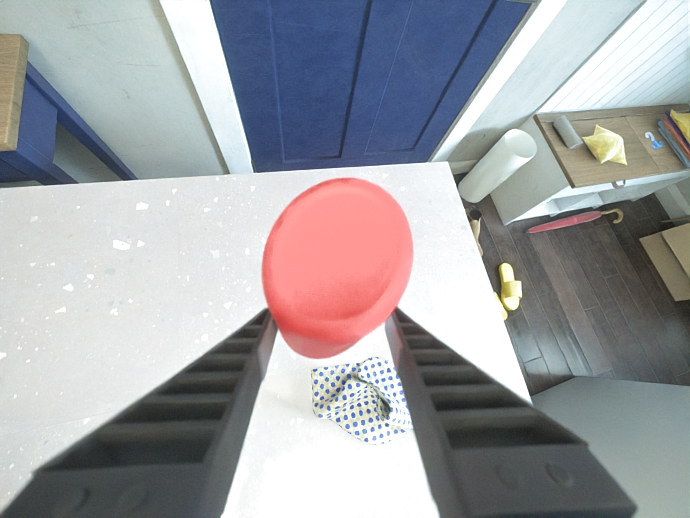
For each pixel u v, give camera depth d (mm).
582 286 1600
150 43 682
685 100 1567
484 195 1584
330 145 1217
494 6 807
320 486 442
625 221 1832
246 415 83
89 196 527
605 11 912
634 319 1588
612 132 1252
